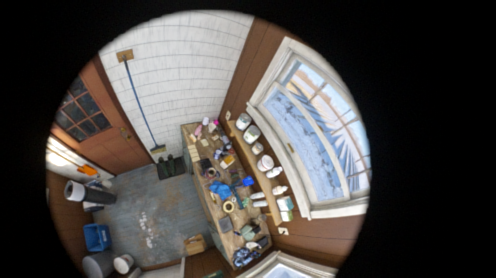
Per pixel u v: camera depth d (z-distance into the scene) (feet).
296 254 1.900
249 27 1.016
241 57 1.877
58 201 1.884
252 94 2.279
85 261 1.872
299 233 1.928
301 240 1.851
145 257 4.183
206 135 4.069
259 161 2.404
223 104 3.735
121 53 0.918
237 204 3.313
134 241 4.381
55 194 1.784
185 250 4.823
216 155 3.550
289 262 1.805
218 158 3.751
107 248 3.700
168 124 3.821
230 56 1.887
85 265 1.773
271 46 1.048
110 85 1.424
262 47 1.221
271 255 2.475
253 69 1.815
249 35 1.211
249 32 1.143
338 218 0.970
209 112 4.021
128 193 5.264
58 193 1.981
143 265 3.955
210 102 3.512
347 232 0.736
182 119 3.874
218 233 3.148
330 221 1.135
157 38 0.998
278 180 2.456
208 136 4.069
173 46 1.311
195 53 1.642
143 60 1.353
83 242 2.567
